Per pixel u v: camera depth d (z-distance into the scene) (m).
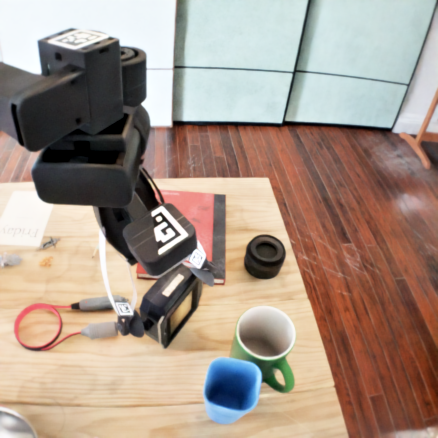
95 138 0.240
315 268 1.627
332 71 2.228
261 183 0.822
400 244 1.783
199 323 0.564
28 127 0.187
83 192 0.250
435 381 1.250
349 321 1.441
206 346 0.537
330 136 2.458
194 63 2.066
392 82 2.317
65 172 0.237
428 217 1.960
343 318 1.449
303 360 0.532
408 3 1.909
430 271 1.668
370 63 2.205
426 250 1.769
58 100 0.197
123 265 0.628
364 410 1.169
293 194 1.976
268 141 2.324
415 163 2.355
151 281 0.611
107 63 0.217
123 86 0.251
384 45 2.116
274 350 0.533
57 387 0.461
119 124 0.252
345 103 2.411
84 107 0.219
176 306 0.483
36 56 1.841
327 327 1.415
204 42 1.981
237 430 0.449
